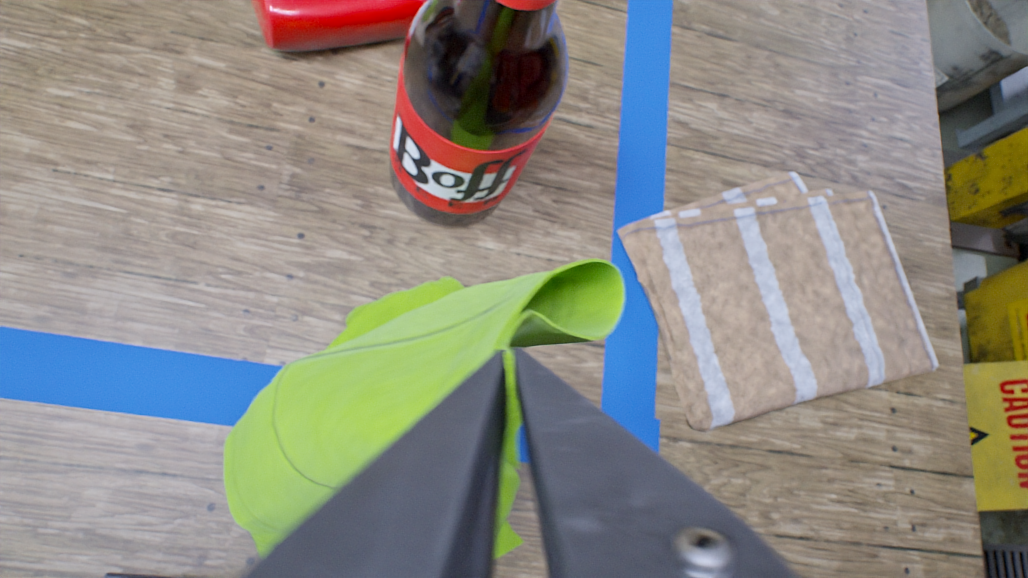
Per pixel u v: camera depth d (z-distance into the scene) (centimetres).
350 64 47.3
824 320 49.5
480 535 9.2
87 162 41.1
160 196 41.6
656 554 6.1
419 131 34.9
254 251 42.1
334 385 17.4
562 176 49.0
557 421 8.7
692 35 55.6
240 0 46.5
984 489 112.3
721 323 47.3
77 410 37.4
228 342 40.3
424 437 8.5
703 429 45.2
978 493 113.0
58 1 43.4
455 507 7.1
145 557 36.3
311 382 18.6
